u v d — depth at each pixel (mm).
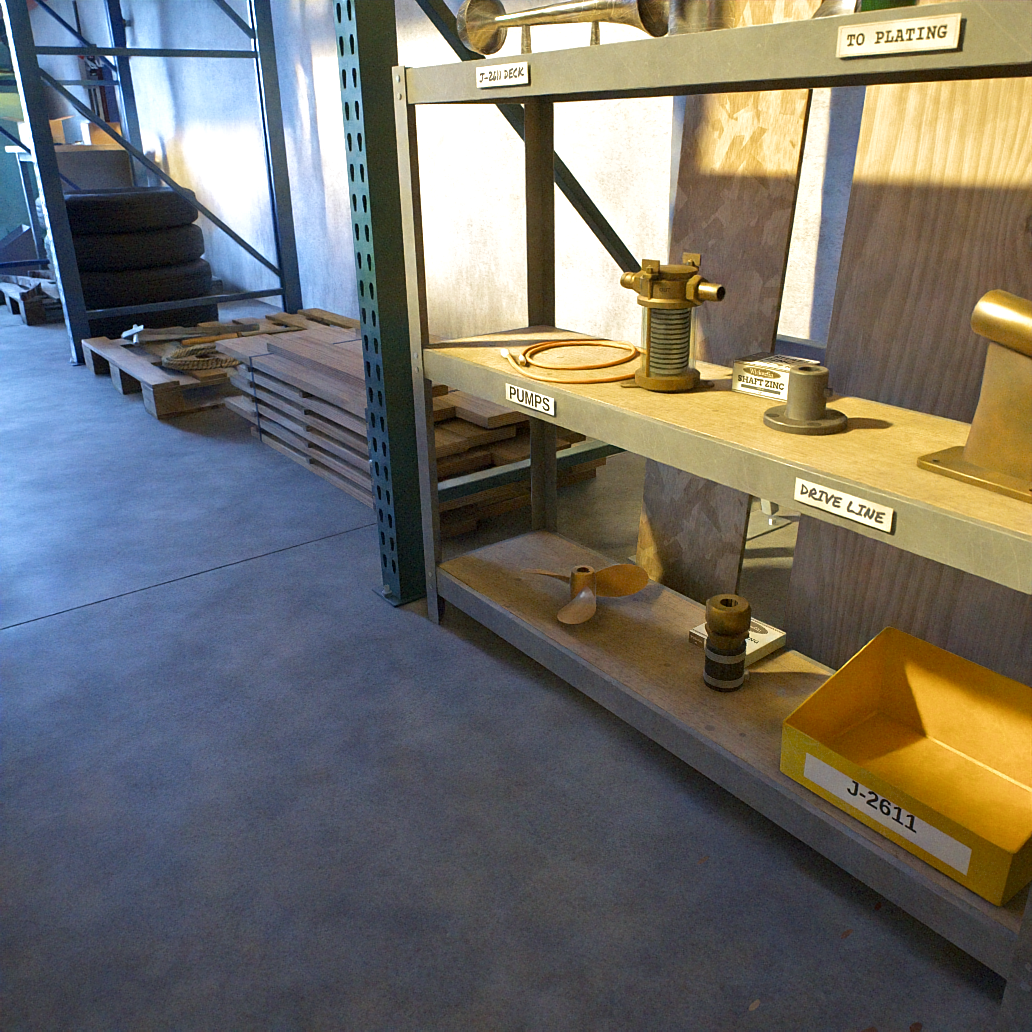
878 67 843
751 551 2119
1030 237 1214
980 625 1355
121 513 2423
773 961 1081
